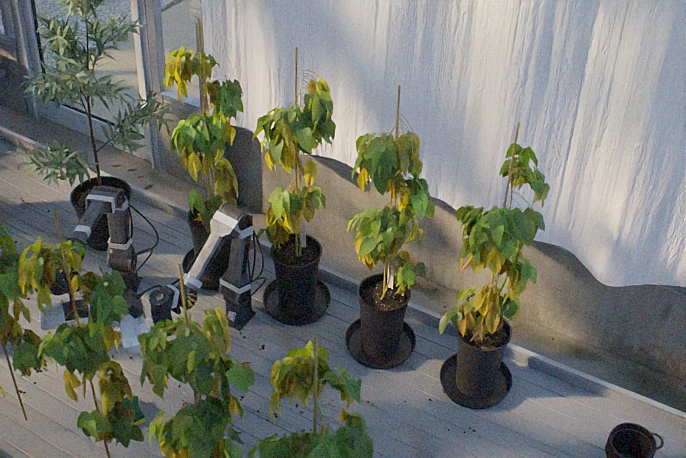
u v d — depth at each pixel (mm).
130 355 2782
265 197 4491
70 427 2543
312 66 3747
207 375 1805
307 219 2720
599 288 3786
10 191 3384
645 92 3032
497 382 2786
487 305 2513
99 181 3071
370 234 2551
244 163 4442
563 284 3868
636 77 3040
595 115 3254
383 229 2509
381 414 2666
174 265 3123
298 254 2893
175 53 2689
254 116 4020
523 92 3251
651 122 3057
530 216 2319
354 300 3044
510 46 3180
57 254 2000
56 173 2878
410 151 2369
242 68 3950
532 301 3998
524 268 2467
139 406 2626
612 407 2730
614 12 3035
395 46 3409
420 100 3540
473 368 2649
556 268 3843
